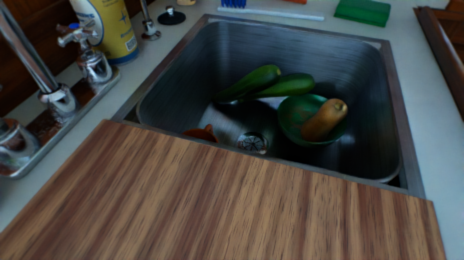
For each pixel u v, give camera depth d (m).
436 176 0.271
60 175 0.253
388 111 0.350
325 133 0.489
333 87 0.556
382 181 0.268
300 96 0.571
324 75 0.542
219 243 0.209
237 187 0.245
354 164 0.429
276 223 0.221
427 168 0.278
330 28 0.503
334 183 0.248
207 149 0.276
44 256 0.201
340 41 0.480
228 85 0.642
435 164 0.281
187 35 0.477
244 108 0.623
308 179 0.251
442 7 0.580
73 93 0.347
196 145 0.280
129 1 0.512
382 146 0.340
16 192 0.257
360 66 0.492
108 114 0.335
